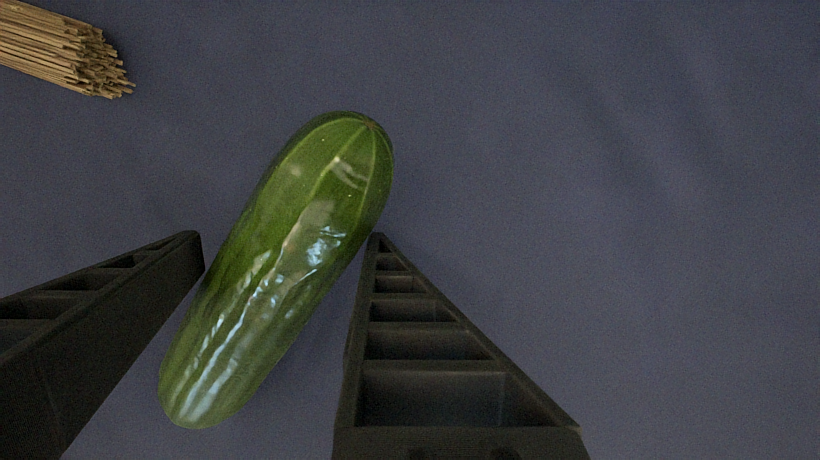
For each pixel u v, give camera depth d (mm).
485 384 81
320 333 207
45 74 186
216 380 161
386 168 120
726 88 192
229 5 201
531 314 202
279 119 203
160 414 213
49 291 108
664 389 200
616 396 202
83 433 216
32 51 180
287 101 202
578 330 201
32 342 86
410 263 129
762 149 193
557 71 195
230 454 213
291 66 201
